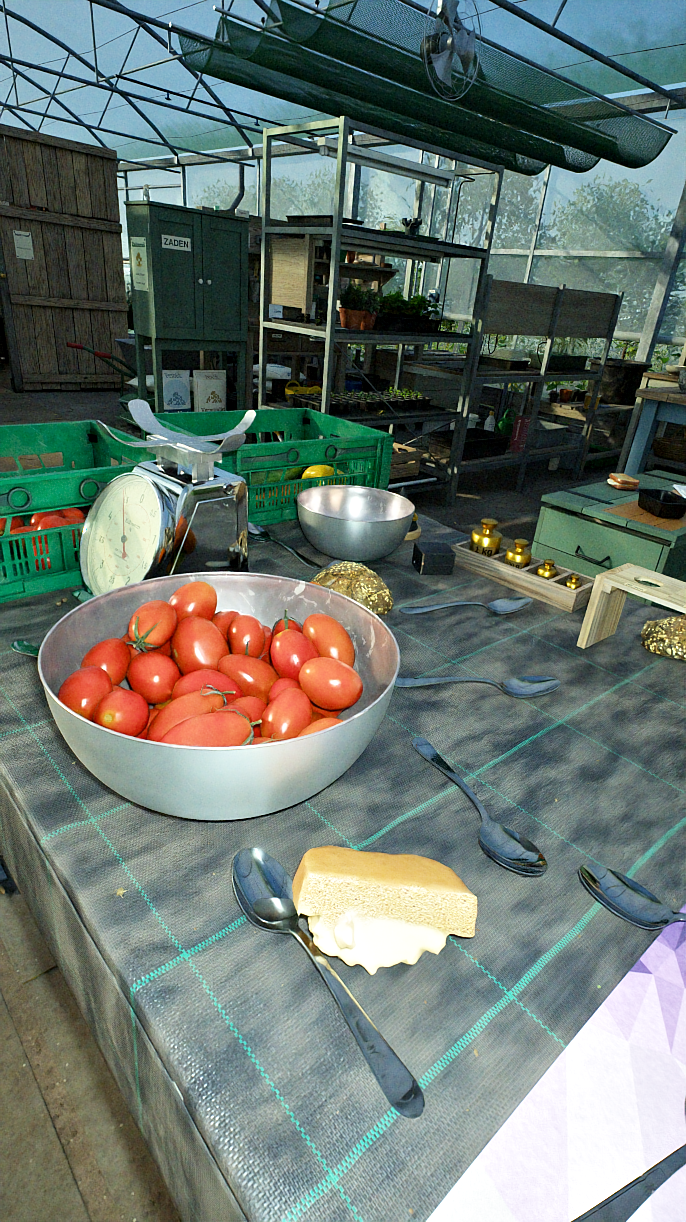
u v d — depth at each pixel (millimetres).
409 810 572
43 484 827
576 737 693
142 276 4258
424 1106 368
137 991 410
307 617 663
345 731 478
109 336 6684
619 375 5316
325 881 422
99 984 478
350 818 558
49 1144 996
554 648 871
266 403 3628
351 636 668
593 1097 377
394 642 587
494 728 695
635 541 2243
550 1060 396
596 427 6223
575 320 4371
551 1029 413
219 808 474
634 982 442
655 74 5082
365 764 623
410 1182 337
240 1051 384
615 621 912
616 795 616
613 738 698
